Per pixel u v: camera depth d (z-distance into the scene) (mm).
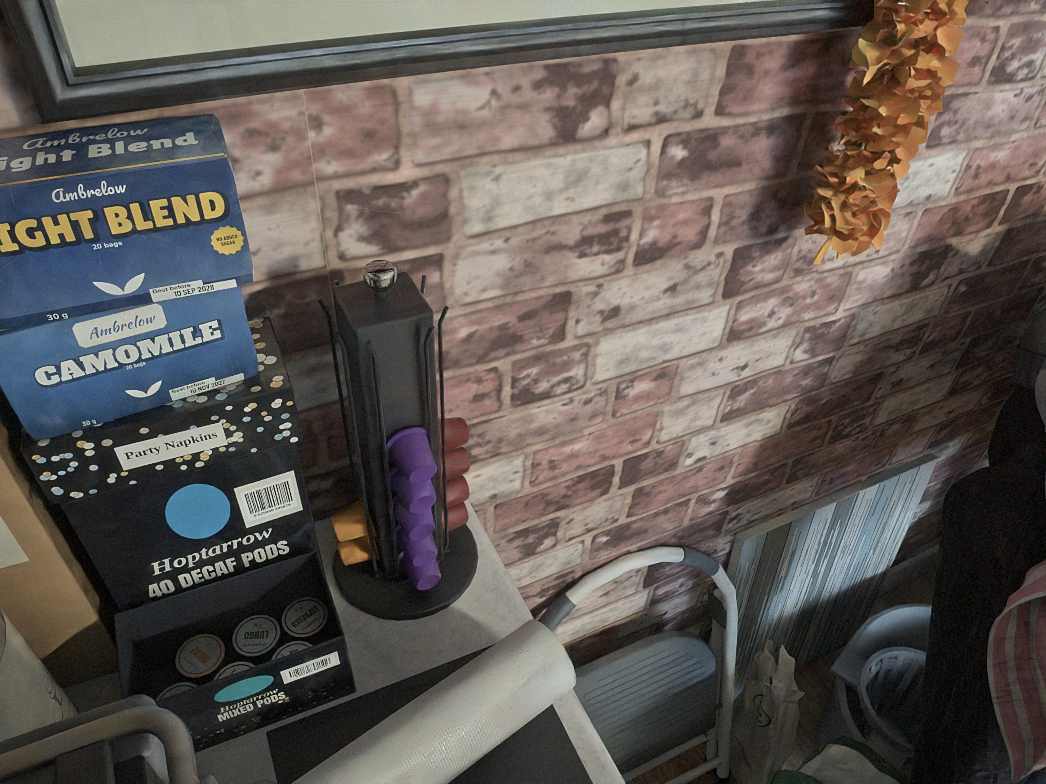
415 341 493
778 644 1422
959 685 953
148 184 368
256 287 533
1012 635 853
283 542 578
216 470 503
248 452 499
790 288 819
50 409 424
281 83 431
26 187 346
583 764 554
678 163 635
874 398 1079
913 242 871
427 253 580
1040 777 1244
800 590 1334
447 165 540
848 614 1502
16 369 399
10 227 354
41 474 443
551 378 737
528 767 547
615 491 921
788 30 568
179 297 414
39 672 446
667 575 1141
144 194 370
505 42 480
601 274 678
